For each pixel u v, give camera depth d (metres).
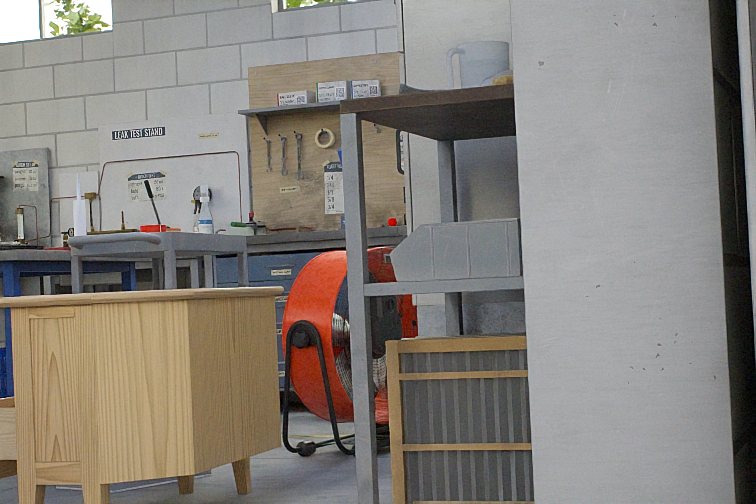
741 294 1.671
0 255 5.215
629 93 1.495
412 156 3.194
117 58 8.310
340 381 5.103
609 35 1.503
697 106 1.472
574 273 1.512
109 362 3.504
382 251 5.431
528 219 1.529
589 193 1.508
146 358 3.548
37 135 8.484
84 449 3.492
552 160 1.522
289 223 7.912
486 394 2.623
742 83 1.374
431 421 2.661
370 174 7.757
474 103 2.492
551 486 1.518
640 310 1.489
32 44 8.501
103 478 3.483
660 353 1.481
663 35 1.484
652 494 1.483
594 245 1.506
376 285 2.525
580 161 1.512
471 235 2.528
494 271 2.512
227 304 3.849
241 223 7.314
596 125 1.506
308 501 4.128
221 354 3.793
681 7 1.478
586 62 1.510
